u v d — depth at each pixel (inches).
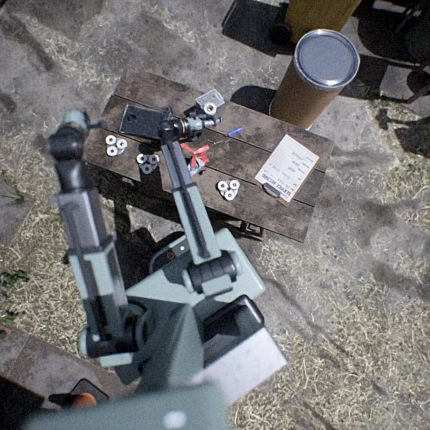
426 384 75.35
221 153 48.50
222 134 49.35
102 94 82.56
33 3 85.91
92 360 71.26
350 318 76.87
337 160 83.85
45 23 85.06
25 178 77.36
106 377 70.63
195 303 33.49
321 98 63.57
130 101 48.98
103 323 25.01
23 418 67.96
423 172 85.02
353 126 85.94
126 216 77.46
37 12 85.49
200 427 8.77
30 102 80.85
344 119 86.11
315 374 74.04
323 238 79.89
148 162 47.47
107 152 46.22
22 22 84.67
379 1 93.69
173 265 34.03
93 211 22.79
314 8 72.76
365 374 74.81
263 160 48.77
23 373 69.56
